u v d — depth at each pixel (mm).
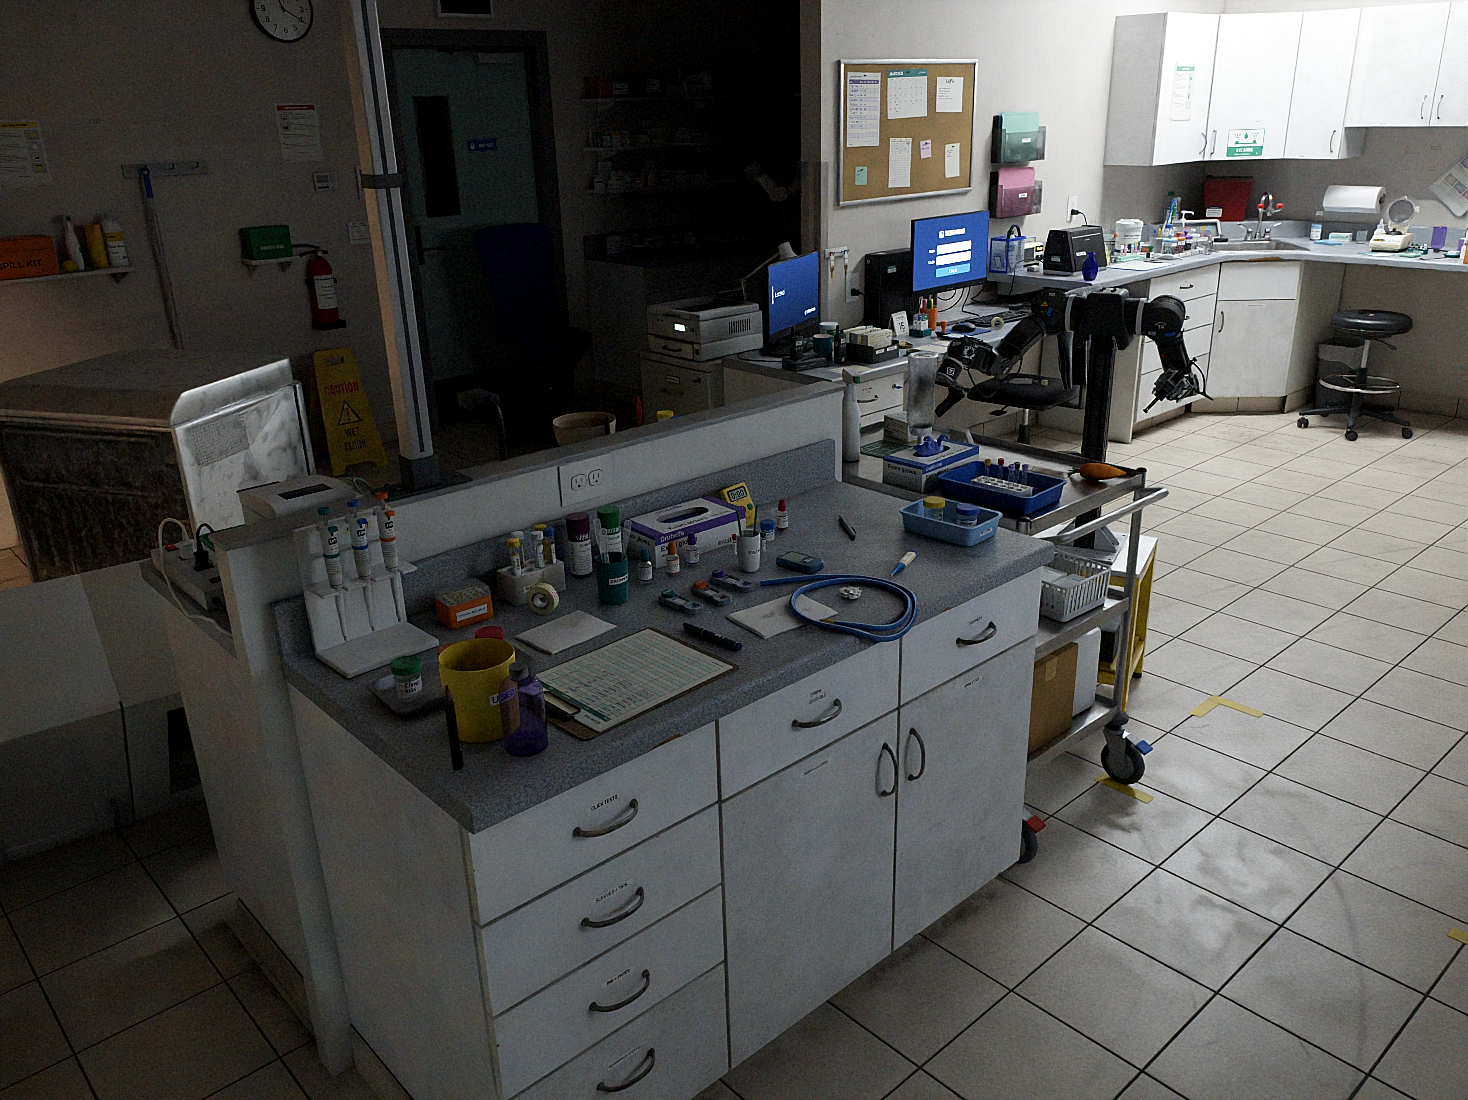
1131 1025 2330
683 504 2435
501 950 1651
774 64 7744
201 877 2862
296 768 2036
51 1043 2362
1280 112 6353
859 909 2256
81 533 3777
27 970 2567
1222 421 6482
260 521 1945
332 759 1894
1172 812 3009
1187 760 3239
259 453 3855
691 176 7287
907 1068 2243
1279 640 3920
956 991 2431
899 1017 2367
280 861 2117
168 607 2379
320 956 2169
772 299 4604
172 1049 2338
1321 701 3527
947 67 5274
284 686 1982
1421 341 6461
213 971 2548
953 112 5380
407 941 1856
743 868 1978
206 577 2198
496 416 2624
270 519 1953
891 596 2128
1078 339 3229
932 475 2807
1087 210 6349
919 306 5435
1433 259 5829
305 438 4073
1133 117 6142
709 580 2222
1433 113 5850
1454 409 6422
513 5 6391
